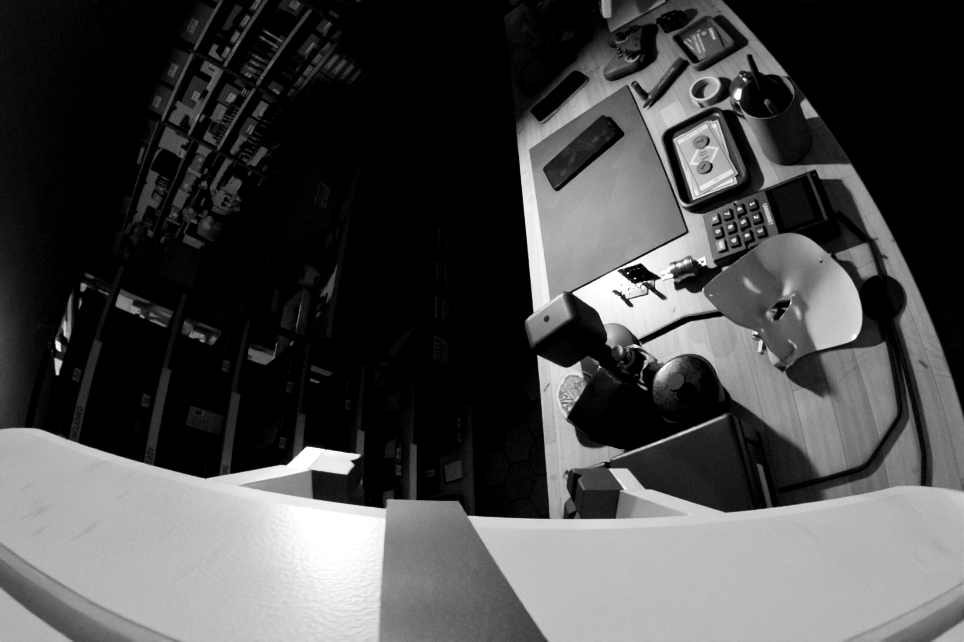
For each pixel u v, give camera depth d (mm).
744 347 532
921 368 368
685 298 613
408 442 1720
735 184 604
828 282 460
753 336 509
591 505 100
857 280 450
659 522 65
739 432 399
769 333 485
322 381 1780
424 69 2902
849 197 481
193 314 1570
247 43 2824
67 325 1461
